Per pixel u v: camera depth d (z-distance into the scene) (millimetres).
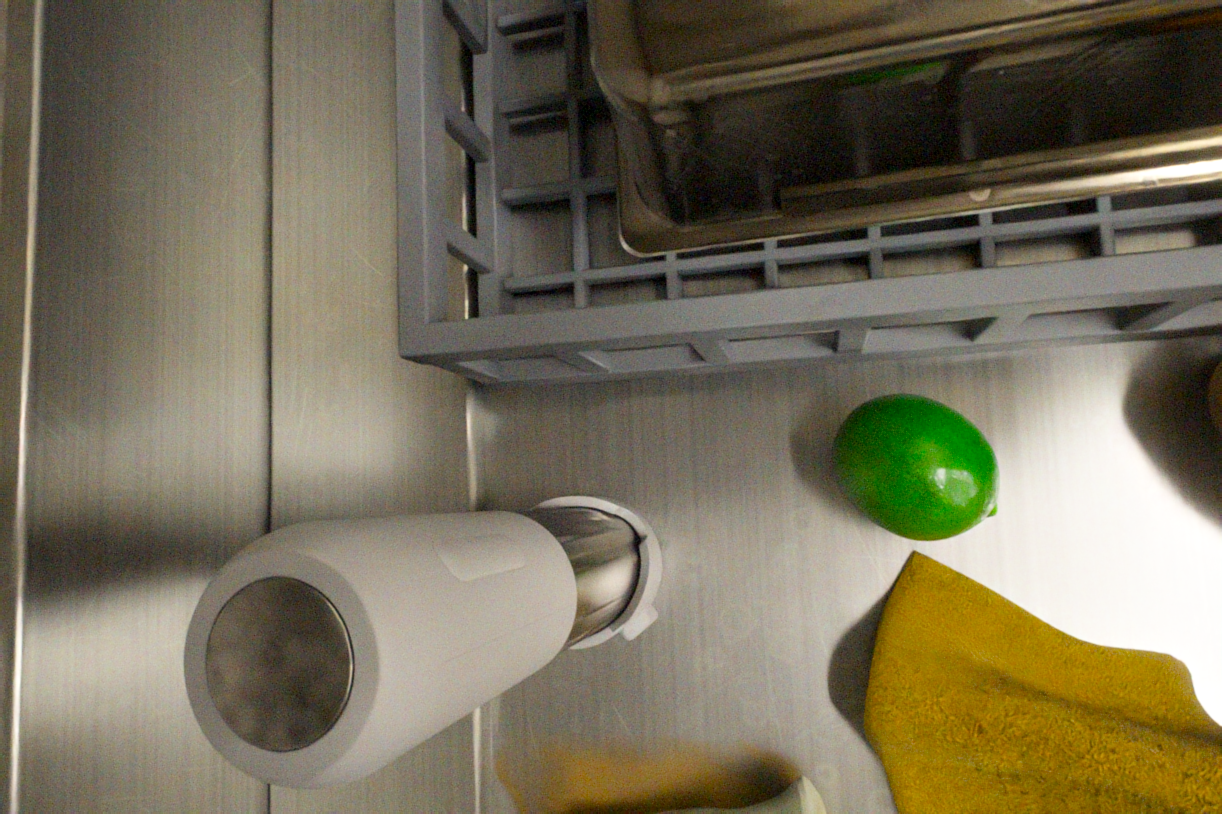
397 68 327
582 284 389
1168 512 332
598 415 397
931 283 268
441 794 387
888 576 357
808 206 350
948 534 318
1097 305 268
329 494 416
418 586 170
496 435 410
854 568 361
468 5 385
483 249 384
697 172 320
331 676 158
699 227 371
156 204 365
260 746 161
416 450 405
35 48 313
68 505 313
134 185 354
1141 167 327
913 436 310
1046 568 341
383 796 394
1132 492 336
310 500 418
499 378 387
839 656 359
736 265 372
